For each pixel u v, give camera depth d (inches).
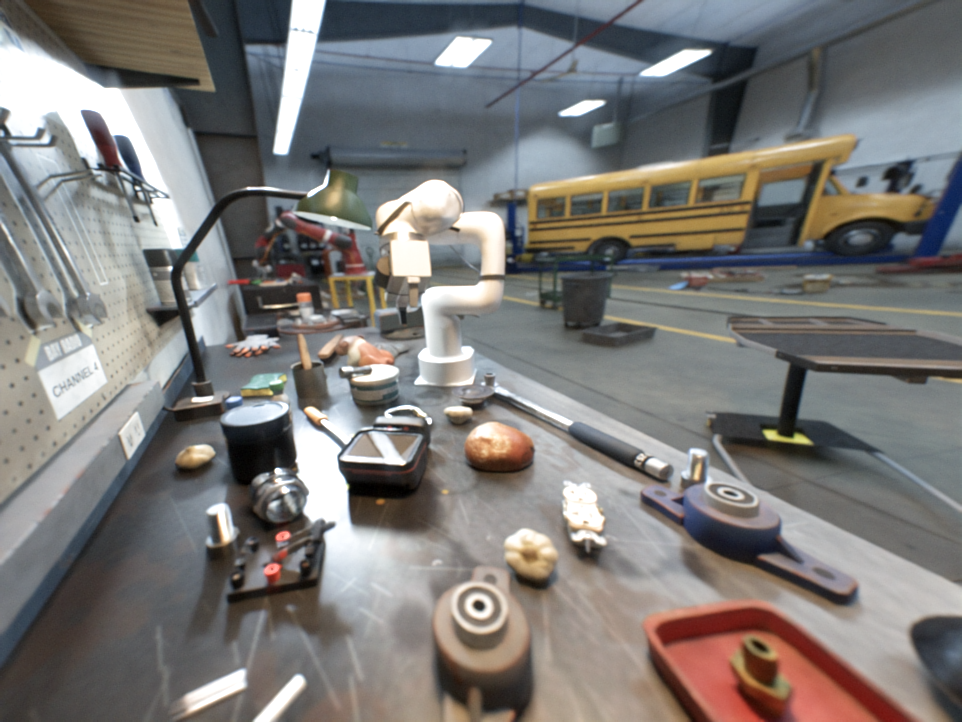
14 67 27.38
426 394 35.90
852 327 72.16
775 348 63.49
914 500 67.77
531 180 639.82
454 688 12.73
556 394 34.52
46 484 18.26
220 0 129.11
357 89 528.66
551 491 21.87
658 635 14.18
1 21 28.35
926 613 16.02
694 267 392.89
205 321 70.32
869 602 16.24
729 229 372.15
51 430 19.78
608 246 424.14
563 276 184.35
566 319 182.63
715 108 519.59
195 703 13.77
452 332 36.99
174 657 15.13
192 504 22.76
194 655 15.10
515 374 39.91
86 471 19.26
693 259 450.04
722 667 13.88
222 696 13.80
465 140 588.92
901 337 66.56
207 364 49.37
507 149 612.56
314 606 16.25
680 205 383.73
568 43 485.01
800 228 354.11
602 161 671.42
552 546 16.86
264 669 14.42
